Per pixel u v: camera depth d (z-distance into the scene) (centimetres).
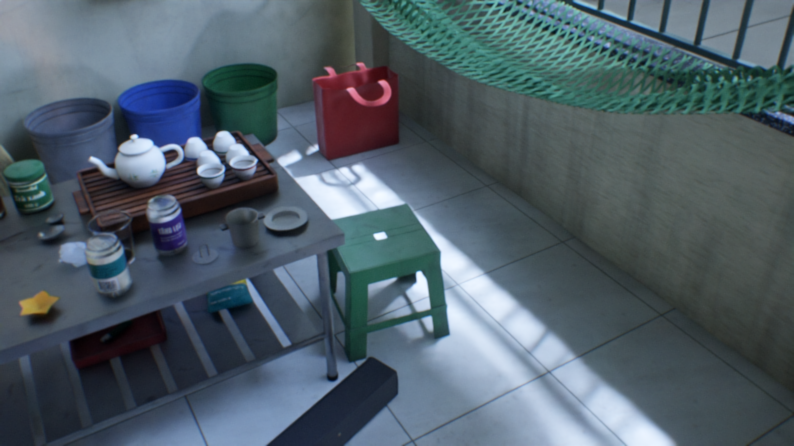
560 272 211.3
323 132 265.4
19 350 125.1
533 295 202.6
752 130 160.2
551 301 200.3
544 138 225.8
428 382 175.2
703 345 185.1
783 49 154.1
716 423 163.7
